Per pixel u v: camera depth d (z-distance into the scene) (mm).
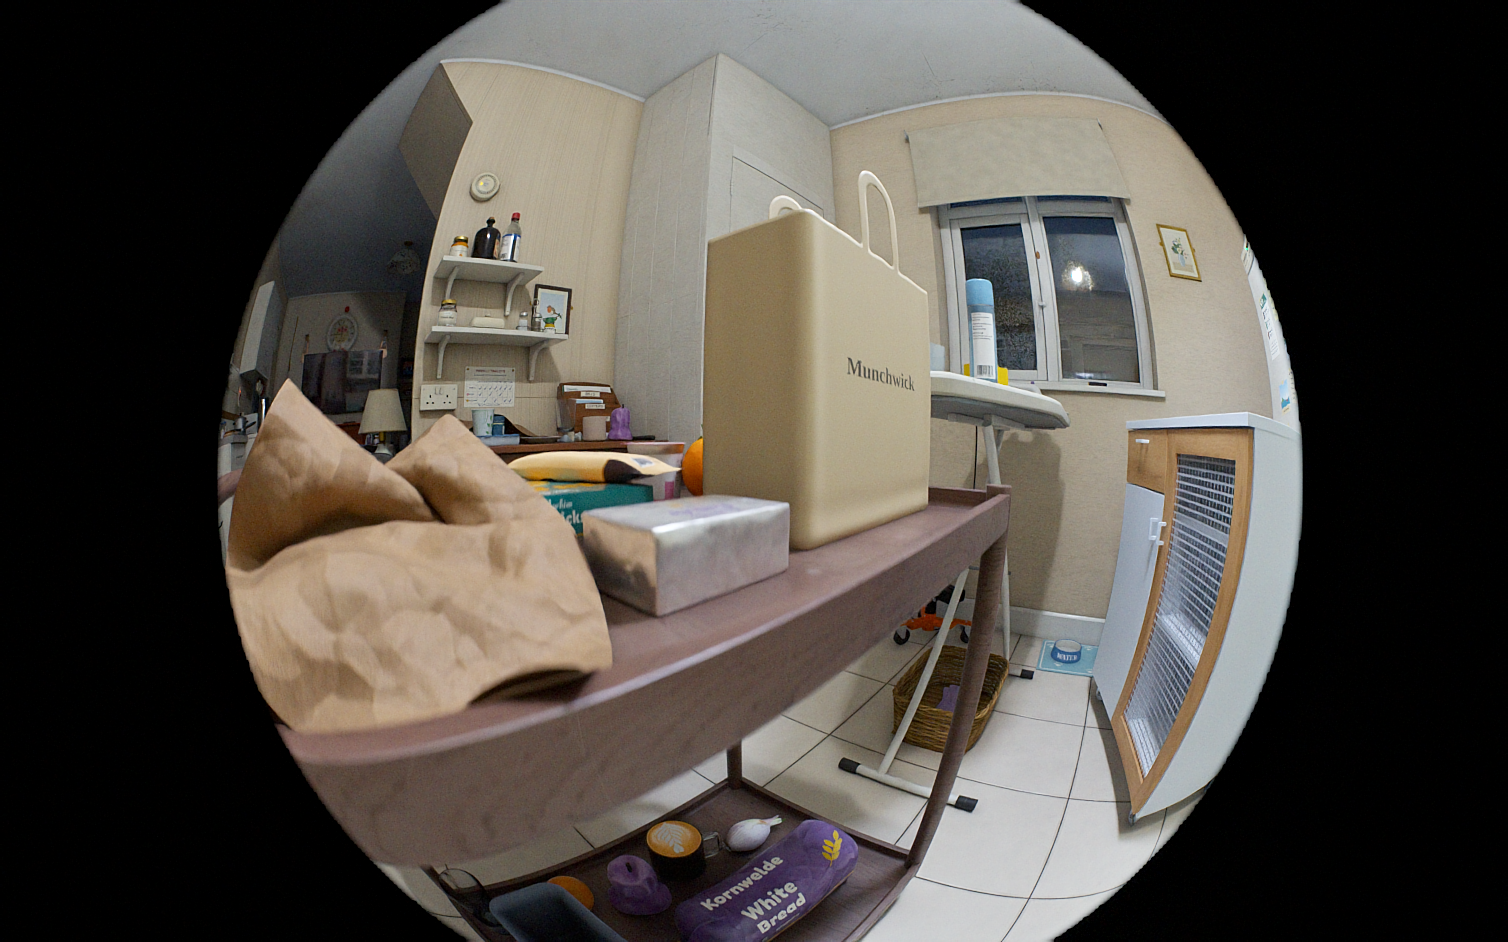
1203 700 394
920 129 1677
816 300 301
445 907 287
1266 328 522
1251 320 769
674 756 110
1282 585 279
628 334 1808
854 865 497
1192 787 344
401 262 2825
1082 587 1507
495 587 149
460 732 67
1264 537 337
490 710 78
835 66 1463
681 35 1213
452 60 806
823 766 996
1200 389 1087
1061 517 1569
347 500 147
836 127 2025
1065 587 1559
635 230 1760
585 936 330
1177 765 399
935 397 601
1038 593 1640
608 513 223
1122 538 1039
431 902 269
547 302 1600
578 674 97
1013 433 1687
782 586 241
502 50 954
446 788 60
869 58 1359
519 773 75
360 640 91
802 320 299
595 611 176
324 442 132
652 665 109
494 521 217
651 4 938
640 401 1770
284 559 91
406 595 117
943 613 1919
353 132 775
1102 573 1447
